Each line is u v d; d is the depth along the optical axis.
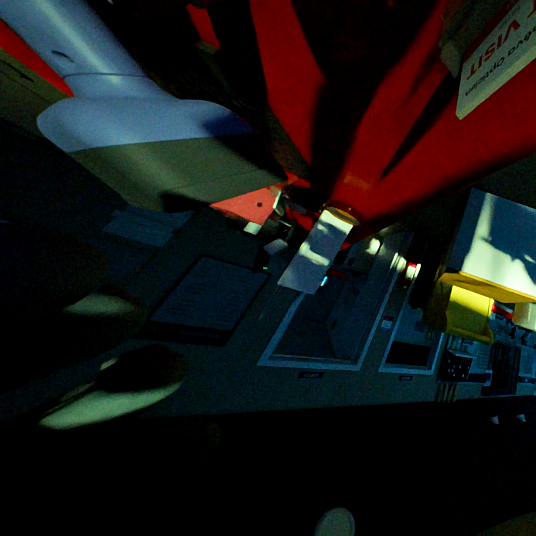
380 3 0.115
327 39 0.142
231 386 1.519
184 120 0.090
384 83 0.159
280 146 0.284
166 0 0.103
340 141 0.244
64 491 0.853
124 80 0.085
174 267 1.379
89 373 1.145
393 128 0.199
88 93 0.082
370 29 0.128
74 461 0.956
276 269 1.757
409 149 0.219
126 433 1.147
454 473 1.674
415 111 0.173
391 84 0.158
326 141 0.253
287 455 1.340
